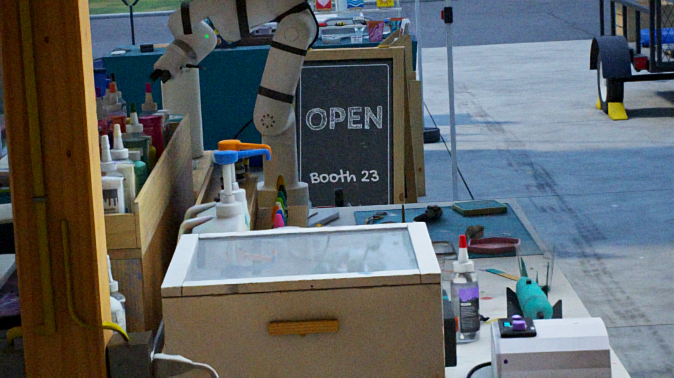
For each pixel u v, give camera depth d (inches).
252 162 427.43
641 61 457.70
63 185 76.10
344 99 314.76
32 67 74.93
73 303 76.97
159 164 136.25
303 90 316.40
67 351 77.32
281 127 156.91
